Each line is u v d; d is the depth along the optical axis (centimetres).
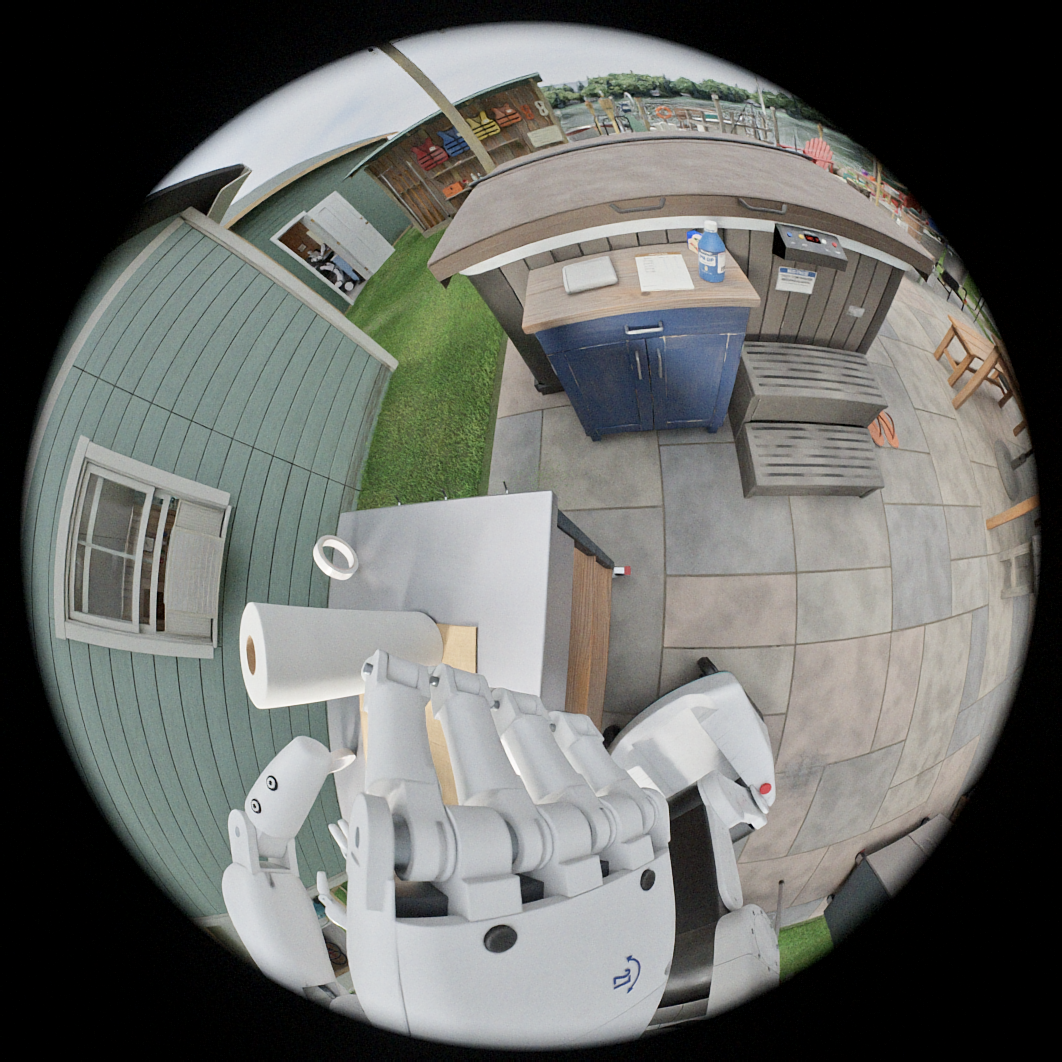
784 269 51.5
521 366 169.6
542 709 8.5
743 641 96.3
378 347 209.1
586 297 64.3
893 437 70.0
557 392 154.1
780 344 75.1
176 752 52.9
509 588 42.5
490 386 174.7
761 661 91.2
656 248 59.3
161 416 66.0
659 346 72.9
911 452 65.2
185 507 91.4
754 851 61.9
